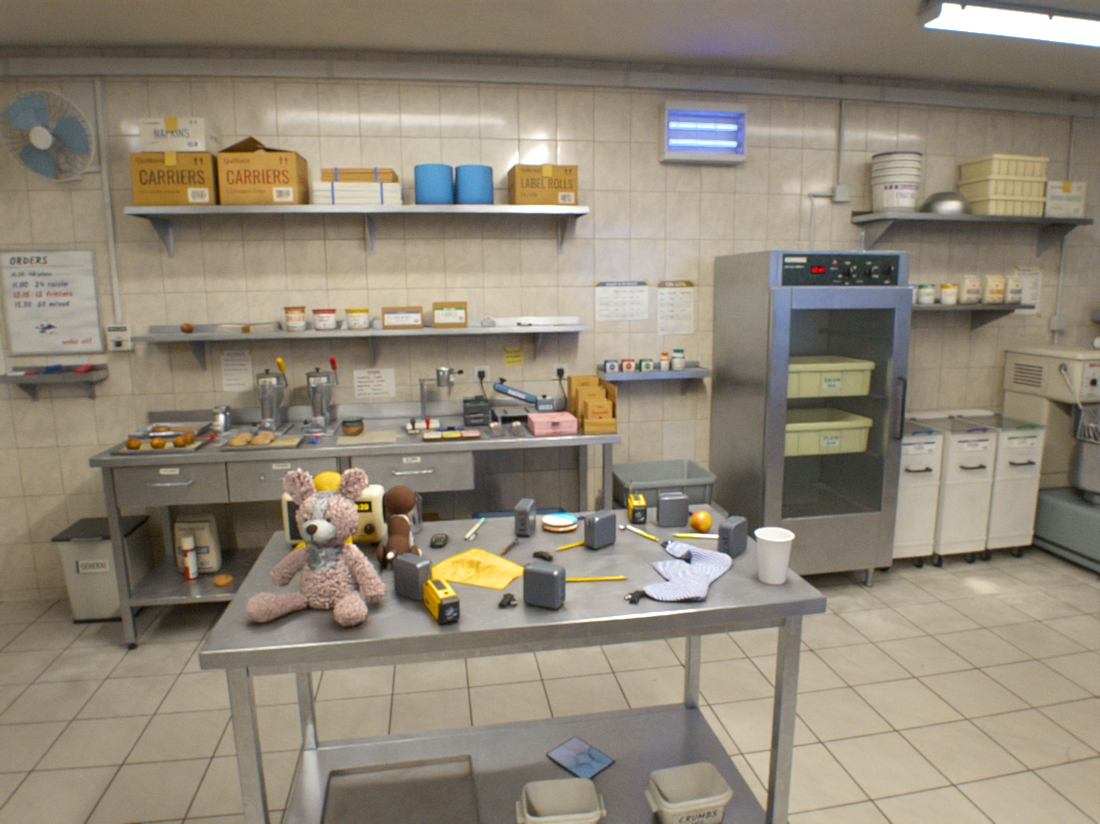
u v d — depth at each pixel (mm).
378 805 1809
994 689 2702
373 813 1780
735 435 3702
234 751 2393
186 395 3557
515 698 2721
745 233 3920
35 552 3554
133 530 3358
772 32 3207
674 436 4053
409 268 3643
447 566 1724
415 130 3532
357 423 3250
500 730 2136
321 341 3628
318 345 3629
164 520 3555
